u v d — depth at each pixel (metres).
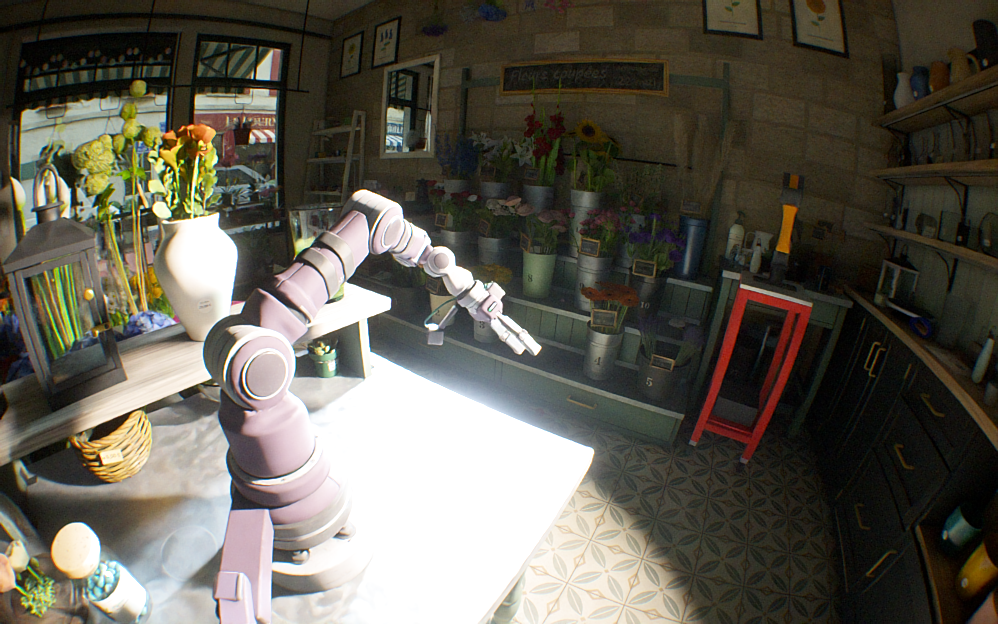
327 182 3.760
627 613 0.743
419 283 2.296
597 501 1.207
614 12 1.819
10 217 0.926
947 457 0.345
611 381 1.667
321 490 0.282
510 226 2.162
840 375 1.216
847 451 0.936
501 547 0.356
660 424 1.480
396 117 2.958
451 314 0.534
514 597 0.628
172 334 0.440
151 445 0.378
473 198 2.114
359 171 3.311
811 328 1.589
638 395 1.551
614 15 1.827
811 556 0.753
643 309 1.730
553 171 2.187
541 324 2.024
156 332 0.435
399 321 2.241
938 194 0.747
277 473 0.252
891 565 0.368
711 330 1.604
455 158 2.372
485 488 0.448
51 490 0.188
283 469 0.255
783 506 1.029
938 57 0.531
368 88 3.093
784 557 0.796
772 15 1.302
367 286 3.450
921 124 0.772
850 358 1.155
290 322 0.264
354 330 0.659
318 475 0.278
